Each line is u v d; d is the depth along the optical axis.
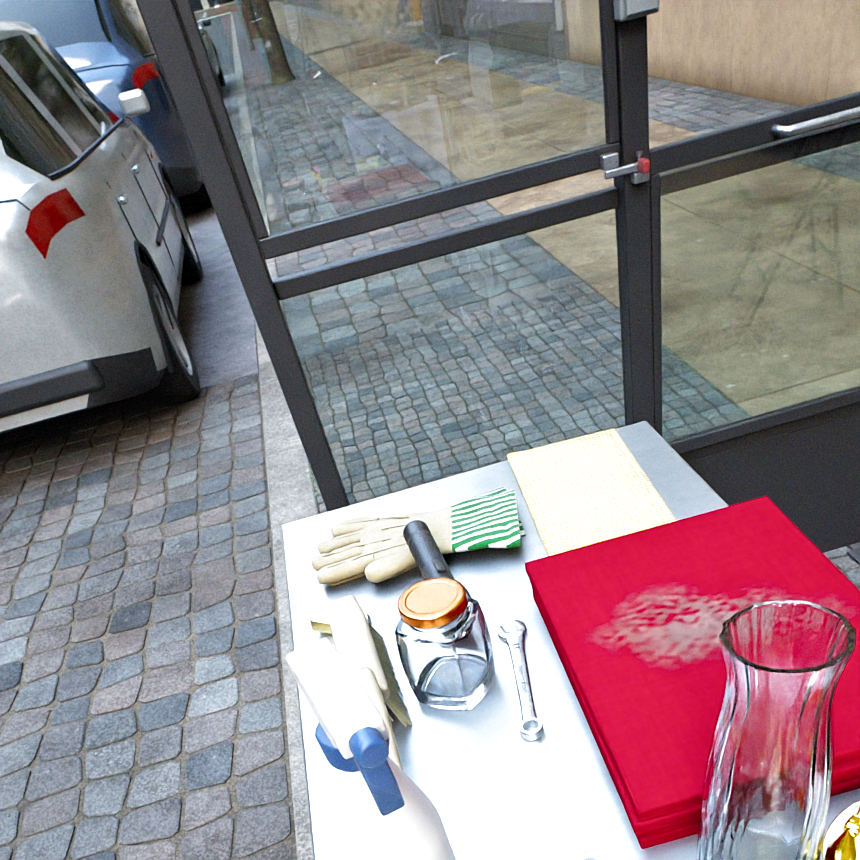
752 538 0.725
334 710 0.347
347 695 0.351
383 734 0.348
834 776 0.544
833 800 0.566
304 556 0.937
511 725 0.678
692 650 0.635
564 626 0.686
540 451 1.001
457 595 0.643
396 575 0.870
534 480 0.954
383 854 0.433
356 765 0.396
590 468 0.952
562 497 0.917
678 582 0.700
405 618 0.640
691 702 0.595
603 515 0.875
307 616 0.848
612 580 0.719
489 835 0.600
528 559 0.848
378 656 0.689
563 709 0.680
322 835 0.630
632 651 0.647
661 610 0.677
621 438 0.998
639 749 0.572
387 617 0.821
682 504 0.868
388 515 0.969
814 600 0.650
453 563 0.869
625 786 0.556
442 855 0.454
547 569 0.749
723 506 0.851
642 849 0.567
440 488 0.992
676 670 0.622
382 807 0.385
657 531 0.760
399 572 0.870
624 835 0.578
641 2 1.150
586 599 0.706
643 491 0.890
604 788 0.612
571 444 0.999
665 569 0.716
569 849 0.578
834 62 5.606
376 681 0.648
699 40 7.189
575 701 0.684
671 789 0.542
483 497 0.908
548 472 0.964
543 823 0.599
